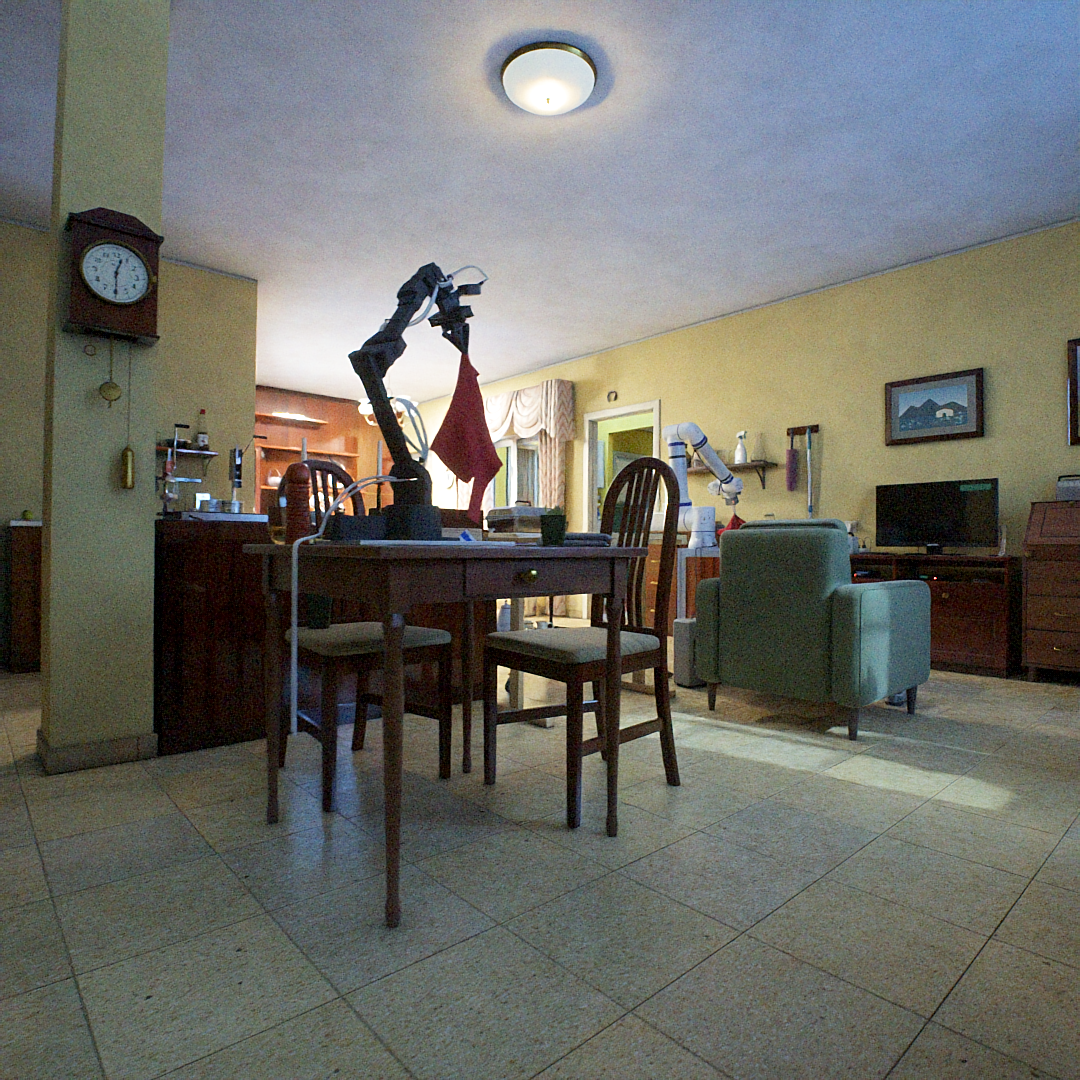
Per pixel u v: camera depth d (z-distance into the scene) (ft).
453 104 9.667
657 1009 3.457
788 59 8.650
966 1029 3.270
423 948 3.985
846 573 8.920
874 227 13.256
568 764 5.771
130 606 7.362
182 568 7.699
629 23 8.088
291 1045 3.166
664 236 13.833
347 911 4.383
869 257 14.651
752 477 17.847
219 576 7.993
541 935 4.135
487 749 6.775
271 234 13.809
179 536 7.675
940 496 13.730
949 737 8.507
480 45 8.484
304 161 11.134
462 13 7.950
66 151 6.928
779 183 11.708
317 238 14.004
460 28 8.193
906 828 5.724
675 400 19.760
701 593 9.897
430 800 6.354
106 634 7.206
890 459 15.207
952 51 8.397
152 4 7.448
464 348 5.564
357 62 8.790
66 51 6.983
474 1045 3.191
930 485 13.885
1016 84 8.962
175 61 8.717
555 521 5.175
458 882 4.792
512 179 11.702
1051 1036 3.200
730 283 16.276
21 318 13.126
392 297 17.399
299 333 20.393
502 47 8.518
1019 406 13.319
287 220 13.206
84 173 7.041
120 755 7.252
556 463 22.911
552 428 22.519
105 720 7.193
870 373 15.554
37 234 13.283
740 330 18.150
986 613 12.520
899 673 8.895
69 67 6.928
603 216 13.013
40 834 5.425
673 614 17.989
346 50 8.565
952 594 12.964
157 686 7.770
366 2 7.775
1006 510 13.481
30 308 13.224
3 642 12.946
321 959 3.857
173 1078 2.936
